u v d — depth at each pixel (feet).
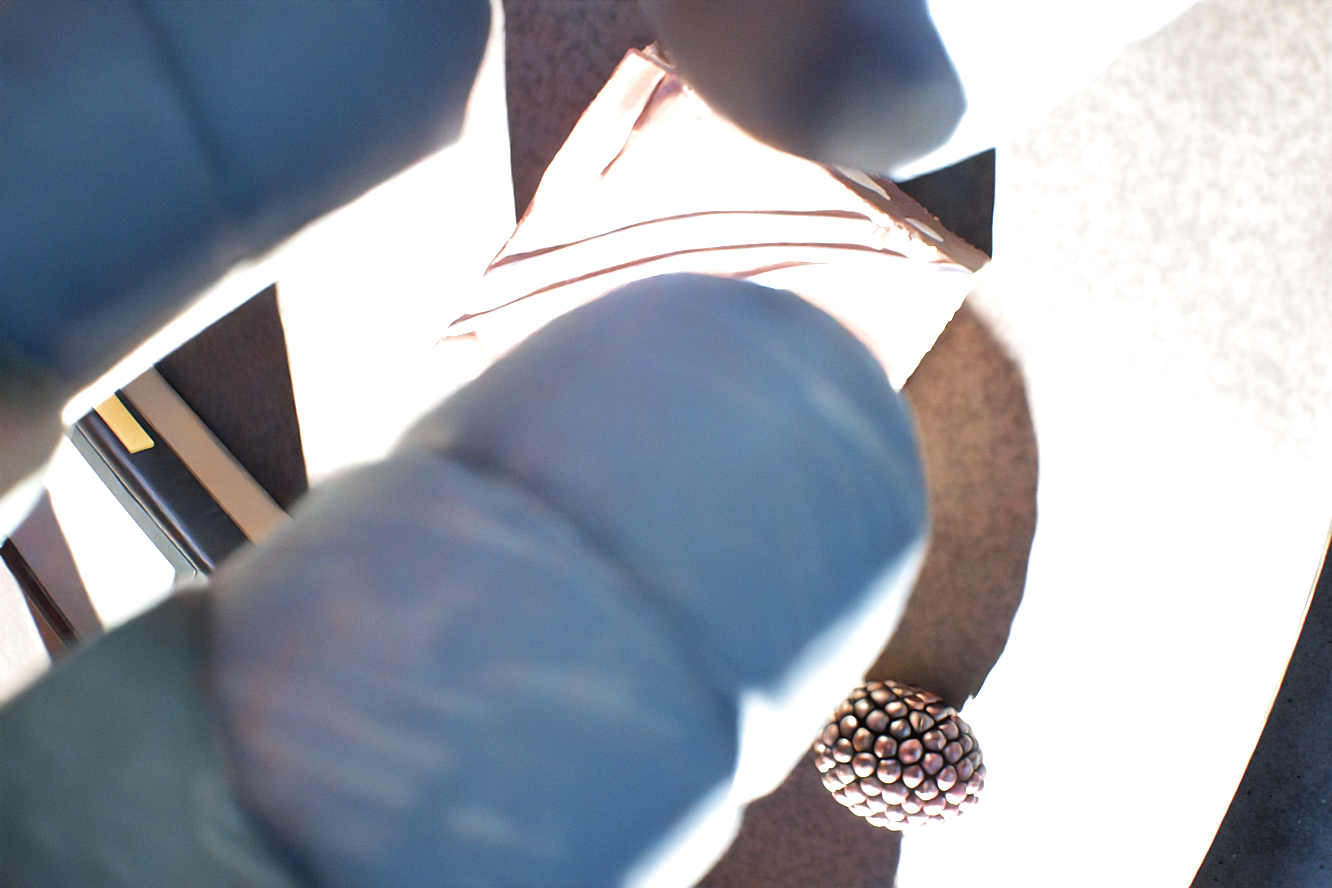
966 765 0.414
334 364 0.588
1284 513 0.369
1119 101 0.362
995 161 0.394
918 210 0.398
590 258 0.410
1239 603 0.387
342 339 0.581
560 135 0.482
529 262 0.420
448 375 0.551
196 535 0.570
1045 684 0.440
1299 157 0.331
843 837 0.511
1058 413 0.408
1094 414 0.401
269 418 0.627
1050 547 0.424
